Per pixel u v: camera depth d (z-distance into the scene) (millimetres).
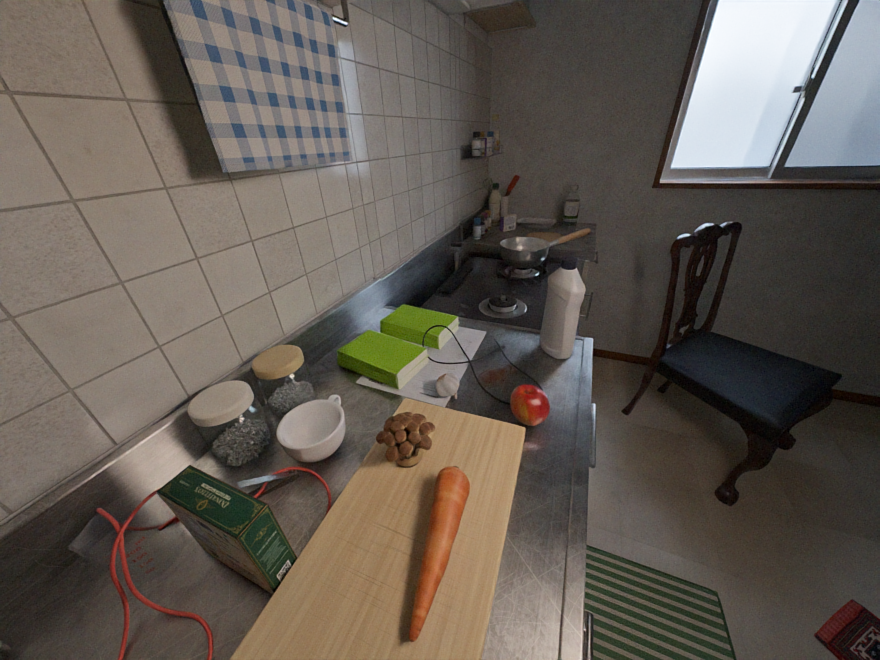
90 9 367
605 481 1410
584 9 1420
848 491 1323
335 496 476
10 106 328
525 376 690
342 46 715
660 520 1260
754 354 1405
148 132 431
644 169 1607
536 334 832
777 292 1637
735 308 1742
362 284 930
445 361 749
